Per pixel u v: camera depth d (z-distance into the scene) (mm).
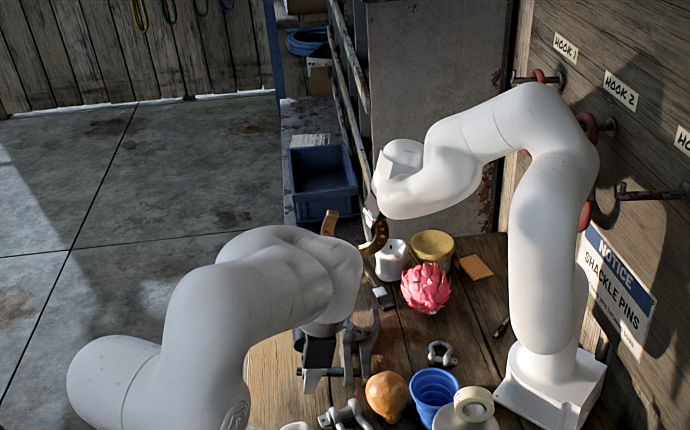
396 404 970
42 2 3976
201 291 475
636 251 821
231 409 485
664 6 698
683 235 711
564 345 794
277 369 1100
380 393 969
